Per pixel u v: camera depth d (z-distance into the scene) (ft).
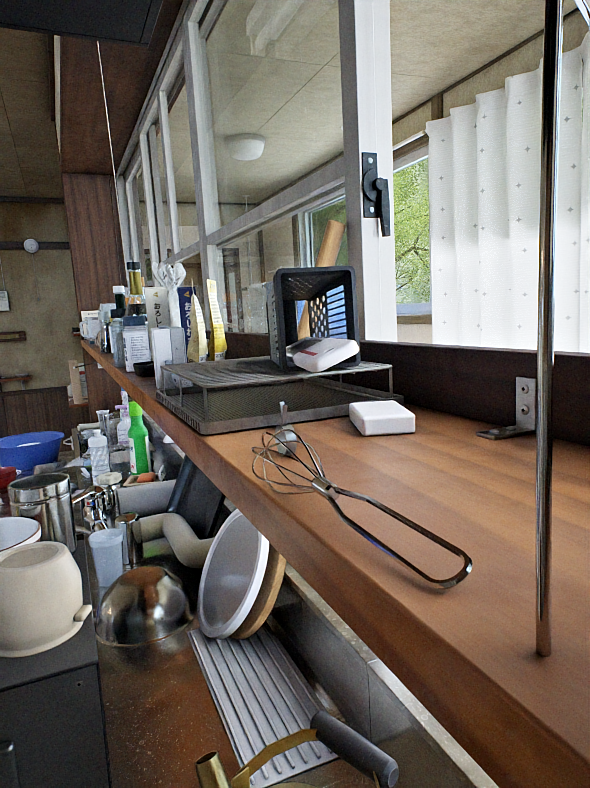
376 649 0.685
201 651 3.017
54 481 2.703
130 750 2.388
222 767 1.829
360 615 0.715
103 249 9.363
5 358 14.934
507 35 7.107
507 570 0.690
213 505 4.177
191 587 3.741
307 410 1.628
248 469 1.186
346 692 2.381
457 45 7.280
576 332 6.898
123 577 3.354
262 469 1.180
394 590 0.656
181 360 2.568
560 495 0.936
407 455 1.226
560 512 0.864
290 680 2.744
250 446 1.386
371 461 1.194
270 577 2.943
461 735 0.542
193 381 1.657
